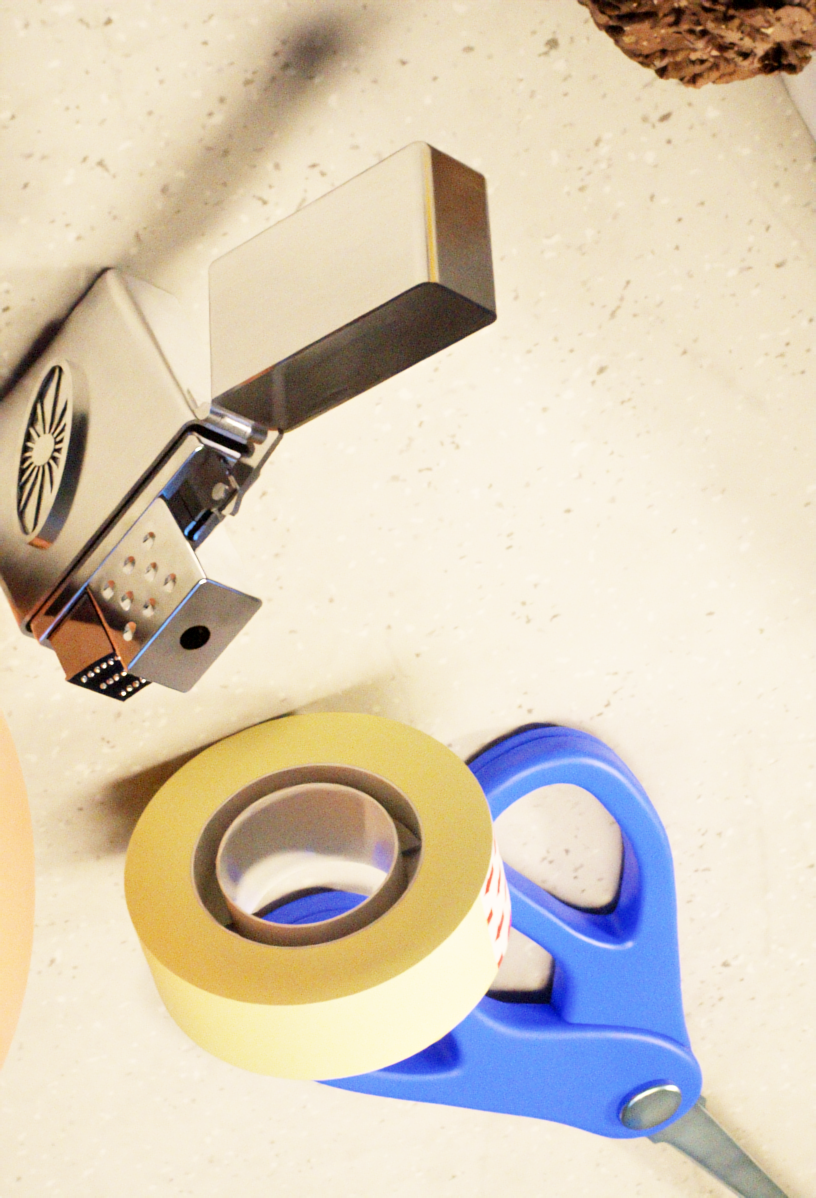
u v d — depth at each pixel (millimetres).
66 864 479
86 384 400
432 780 461
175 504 385
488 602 476
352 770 466
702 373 460
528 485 462
